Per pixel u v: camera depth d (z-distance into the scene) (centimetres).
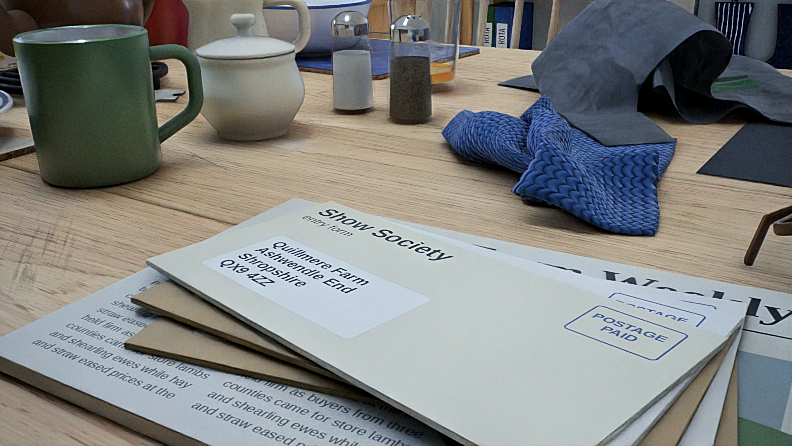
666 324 29.3
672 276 35.8
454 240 38.1
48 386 29.1
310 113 71.0
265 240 37.8
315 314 30.7
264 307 31.3
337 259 35.6
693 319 30.0
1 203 49.7
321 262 35.3
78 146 50.6
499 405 24.6
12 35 73.7
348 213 41.1
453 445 24.7
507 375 26.2
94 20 76.6
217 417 26.4
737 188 49.7
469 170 54.0
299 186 51.5
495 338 28.6
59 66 48.6
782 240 41.4
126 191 51.3
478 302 31.4
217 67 59.6
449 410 24.4
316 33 92.5
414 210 46.8
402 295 32.1
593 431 23.2
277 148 60.3
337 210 41.5
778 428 25.0
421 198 48.8
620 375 26.0
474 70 89.1
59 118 49.9
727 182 50.5
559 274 34.2
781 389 27.0
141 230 44.8
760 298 33.4
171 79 87.9
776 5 326.2
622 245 41.2
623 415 23.9
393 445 24.8
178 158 58.3
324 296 32.1
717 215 45.0
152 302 32.7
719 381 26.8
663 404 24.8
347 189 50.7
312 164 56.1
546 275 34.2
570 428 23.3
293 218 40.4
